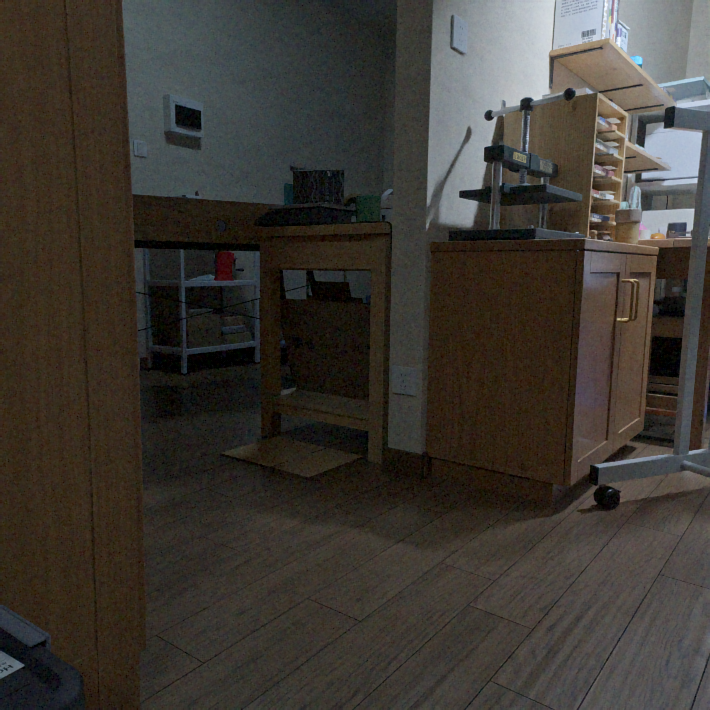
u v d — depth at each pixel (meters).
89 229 0.786
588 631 1.142
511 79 2.191
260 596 1.242
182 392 3.224
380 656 1.058
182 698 0.955
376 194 5.682
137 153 3.741
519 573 1.350
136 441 0.882
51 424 0.773
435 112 1.820
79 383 0.796
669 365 2.973
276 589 1.269
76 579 0.820
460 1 1.871
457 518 1.638
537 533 1.554
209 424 2.578
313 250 2.171
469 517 1.646
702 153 1.712
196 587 1.276
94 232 0.791
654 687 0.997
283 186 4.736
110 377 0.827
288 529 1.557
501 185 1.729
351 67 5.241
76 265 0.779
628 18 3.148
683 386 1.791
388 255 1.998
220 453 2.158
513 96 2.217
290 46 4.666
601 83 2.780
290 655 1.058
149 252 3.874
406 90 1.832
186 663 1.036
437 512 1.676
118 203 0.814
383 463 2.006
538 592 1.273
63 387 0.780
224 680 0.995
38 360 0.753
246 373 3.817
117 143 0.806
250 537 1.509
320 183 2.267
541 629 1.144
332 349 2.298
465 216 2.024
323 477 1.942
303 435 2.424
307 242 2.184
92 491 0.823
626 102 3.092
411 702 0.950
